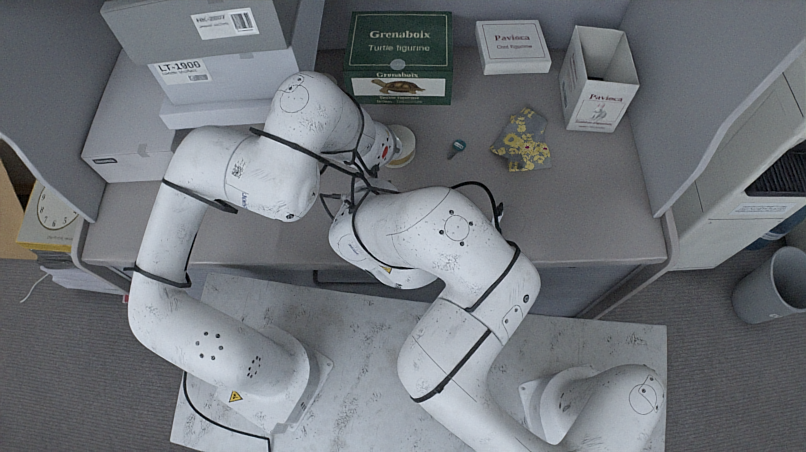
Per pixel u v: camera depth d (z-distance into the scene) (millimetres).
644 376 448
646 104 866
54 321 1459
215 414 693
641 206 870
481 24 854
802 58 705
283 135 468
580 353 727
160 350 475
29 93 655
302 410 679
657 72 808
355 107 566
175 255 507
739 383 1340
